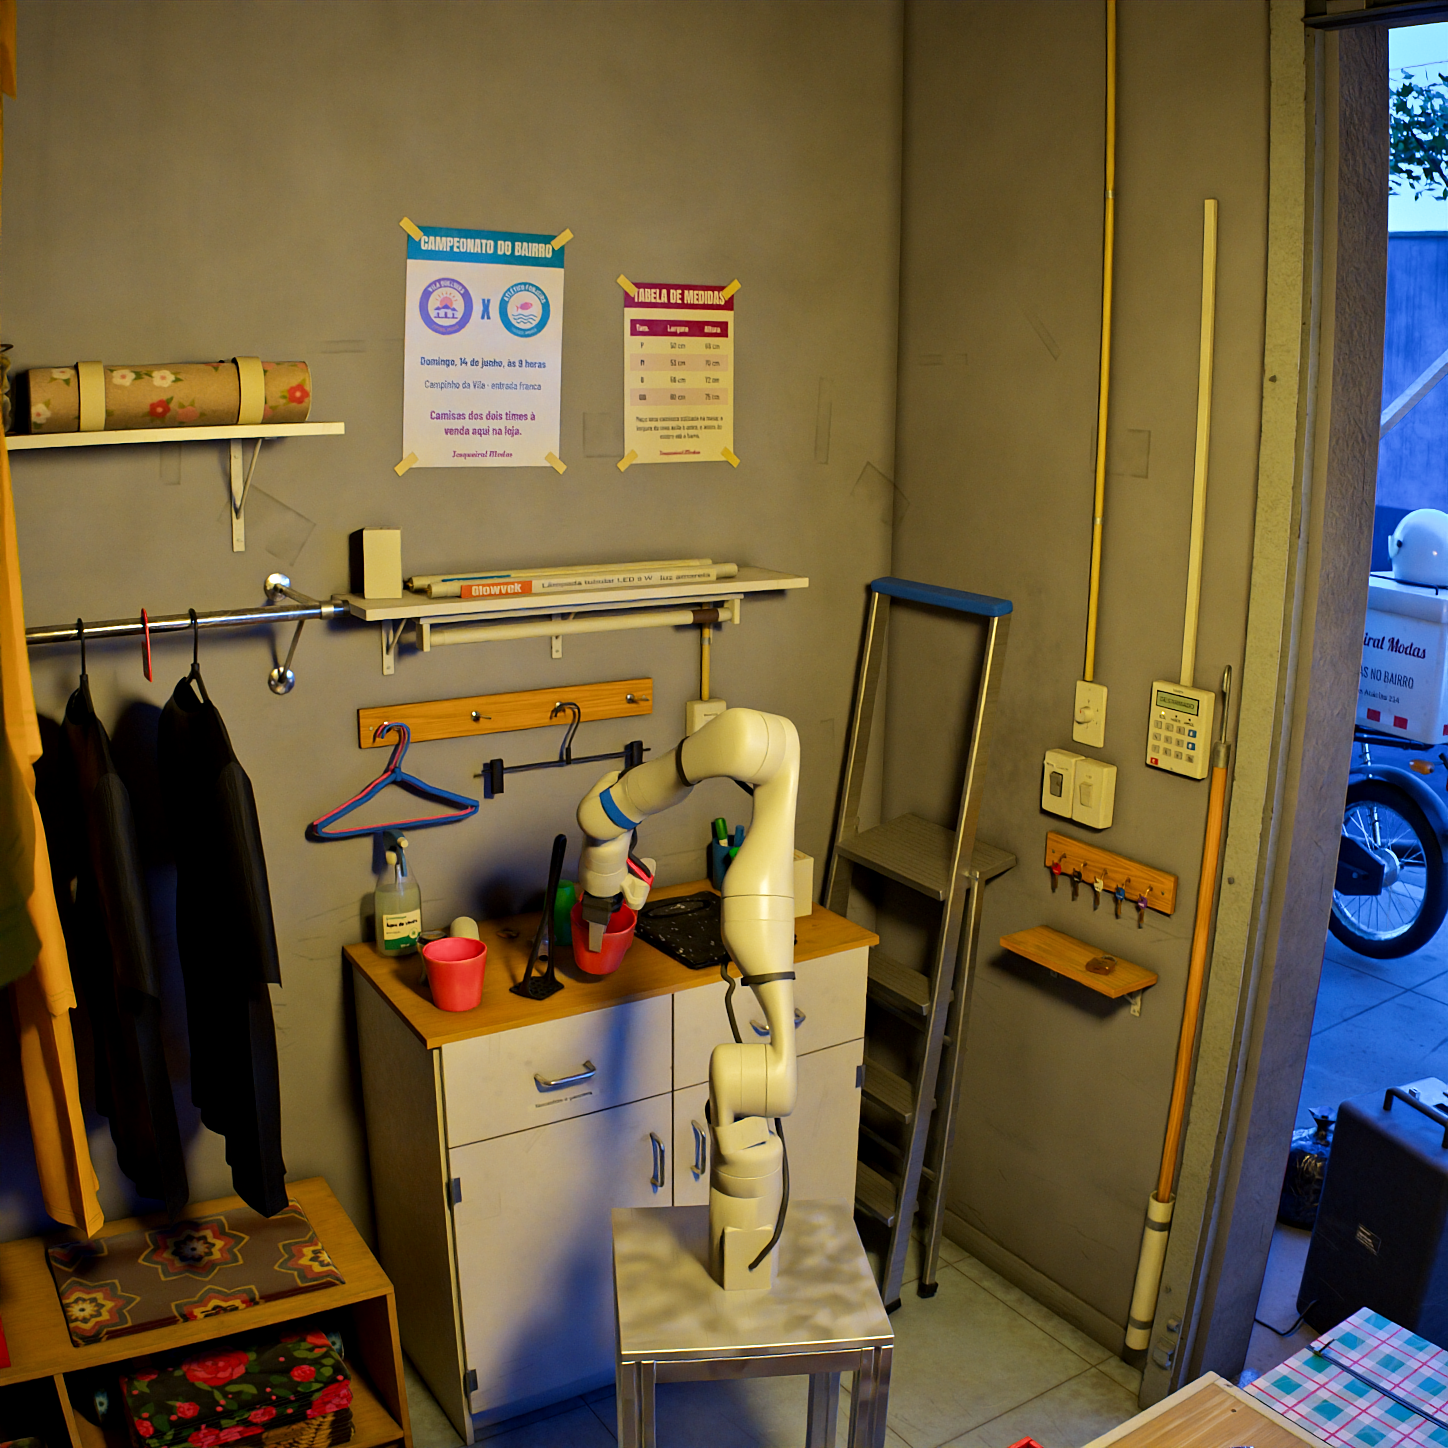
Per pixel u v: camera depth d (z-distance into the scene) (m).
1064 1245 2.735
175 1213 1.883
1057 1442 2.365
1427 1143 2.381
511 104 2.335
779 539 2.832
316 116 2.156
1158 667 2.400
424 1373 2.502
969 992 2.696
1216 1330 2.424
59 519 2.073
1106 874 2.538
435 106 2.263
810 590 2.899
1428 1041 3.967
